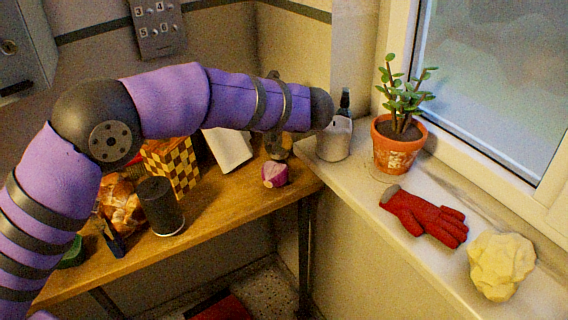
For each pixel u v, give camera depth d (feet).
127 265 2.111
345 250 2.906
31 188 0.838
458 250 1.524
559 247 1.457
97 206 1.900
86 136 0.869
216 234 2.400
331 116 1.700
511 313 1.221
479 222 1.655
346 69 2.233
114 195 2.360
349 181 1.977
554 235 1.469
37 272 0.897
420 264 1.501
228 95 1.201
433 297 1.981
